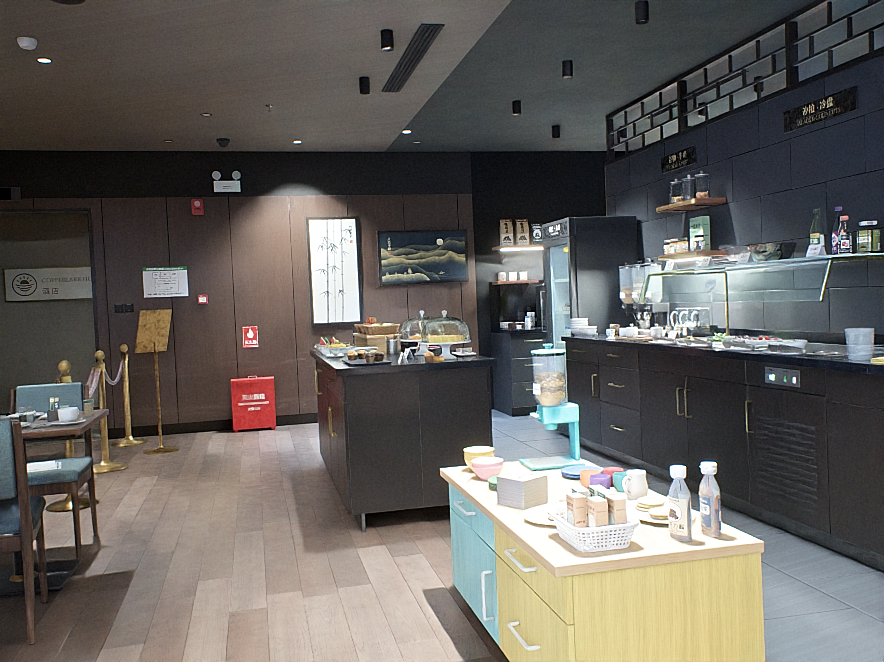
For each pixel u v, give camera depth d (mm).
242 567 3908
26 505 3139
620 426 5749
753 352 4201
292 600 3439
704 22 4971
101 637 3152
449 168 8850
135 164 8114
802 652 2764
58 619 3363
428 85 6106
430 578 3630
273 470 6190
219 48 5047
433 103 6667
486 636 2986
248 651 2954
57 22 4509
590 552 2170
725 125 5568
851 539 3568
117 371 8118
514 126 7703
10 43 4826
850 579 3421
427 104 6692
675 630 2162
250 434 8011
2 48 4910
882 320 4284
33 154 7902
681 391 4903
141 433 8183
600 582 2110
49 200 7943
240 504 5164
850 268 4489
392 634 3042
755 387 4180
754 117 5254
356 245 8608
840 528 3631
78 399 4540
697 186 5944
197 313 8280
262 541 4325
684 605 2167
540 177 9092
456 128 7675
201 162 8256
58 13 4377
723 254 5597
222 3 4315
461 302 8917
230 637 3087
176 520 4846
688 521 2224
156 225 8172
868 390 3421
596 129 8023
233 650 2969
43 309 9978
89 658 2967
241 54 5182
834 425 3630
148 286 8162
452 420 4510
